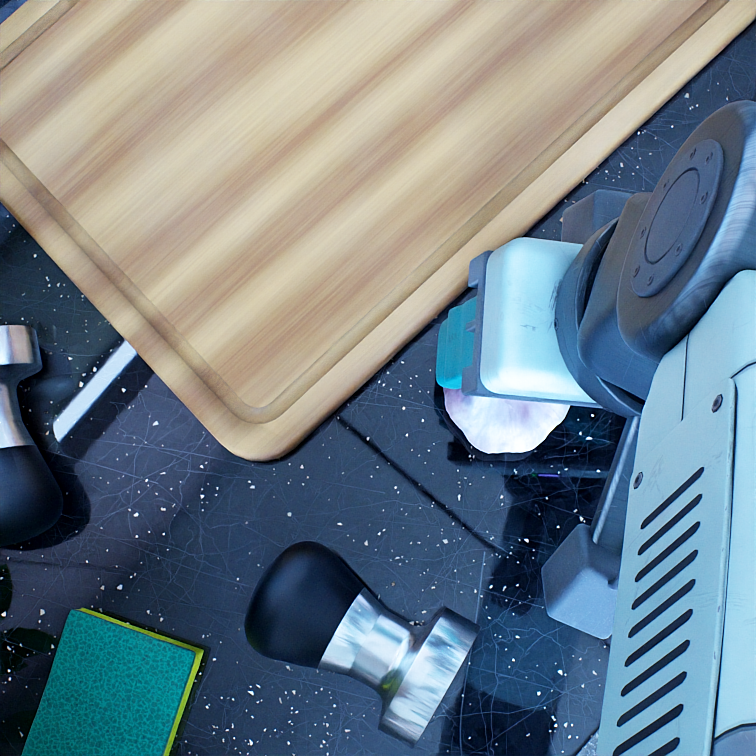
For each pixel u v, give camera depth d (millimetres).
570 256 449
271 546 609
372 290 606
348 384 600
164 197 616
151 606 607
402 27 623
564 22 621
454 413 587
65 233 615
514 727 594
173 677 579
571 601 422
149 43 627
